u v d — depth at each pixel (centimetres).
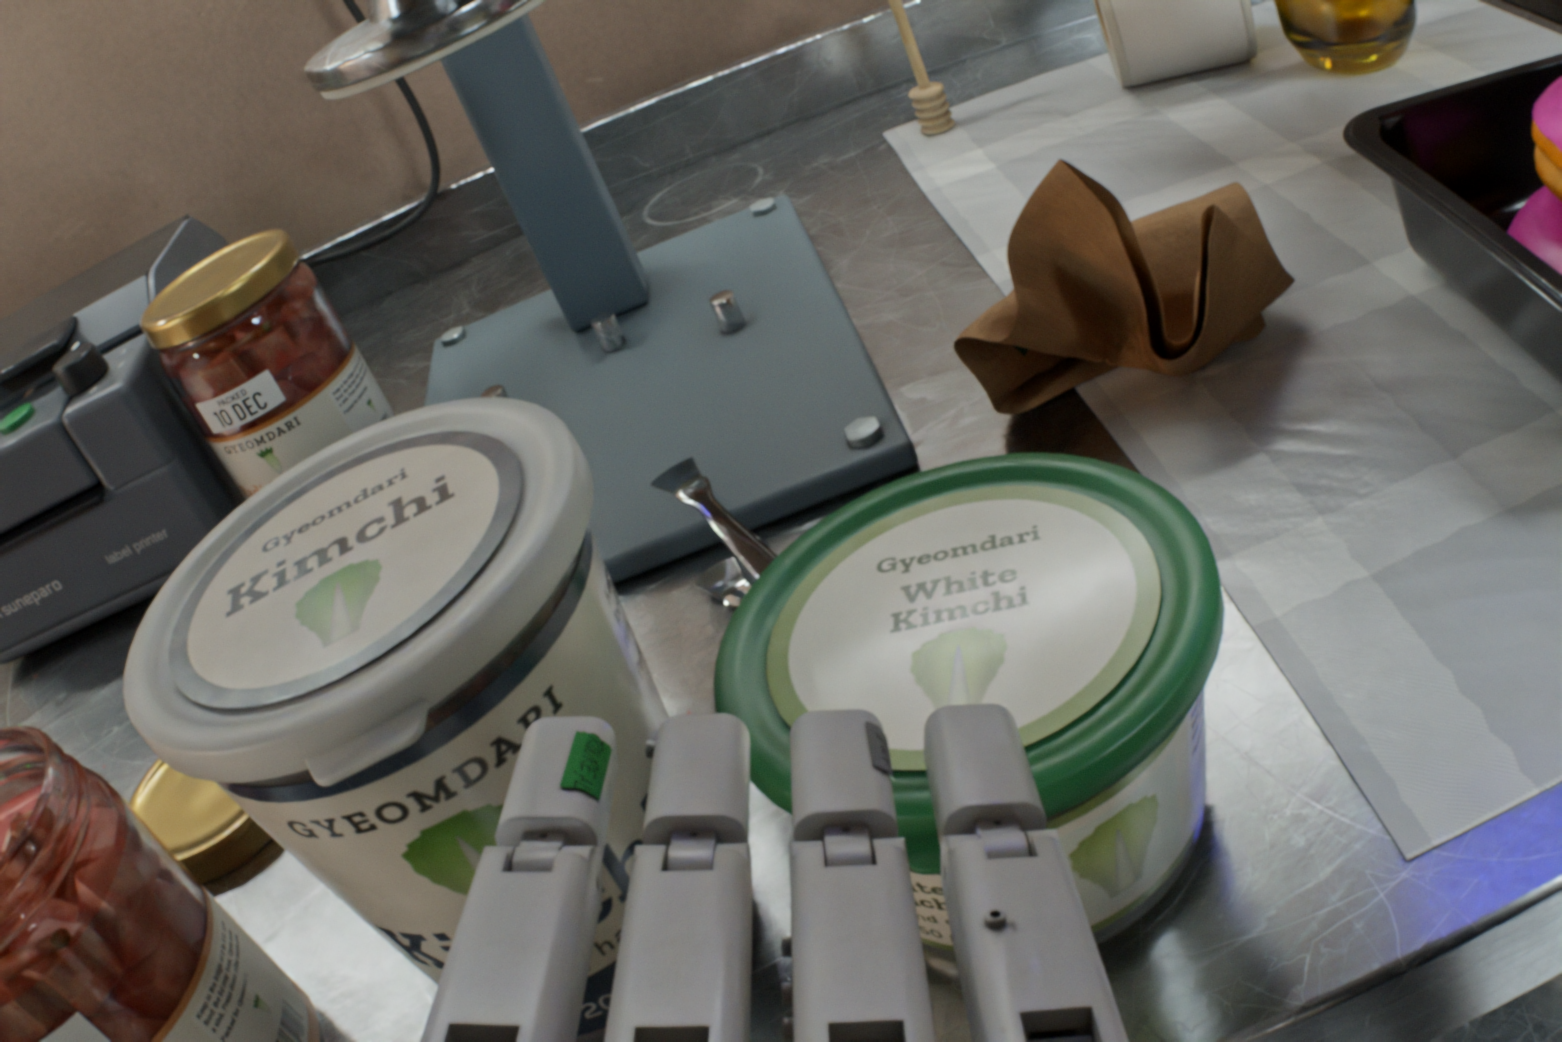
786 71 81.1
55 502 58.6
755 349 57.5
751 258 65.4
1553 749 29.1
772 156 79.6
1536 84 44.7
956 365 53.1
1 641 62.1
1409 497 37.8
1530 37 59.6
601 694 28.4
